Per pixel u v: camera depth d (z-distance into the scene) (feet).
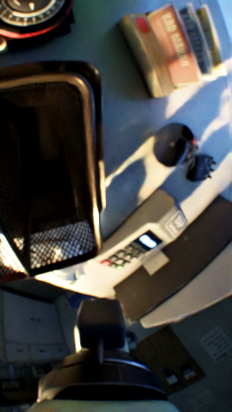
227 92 0.684
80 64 0.310
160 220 0.696
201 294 0.876
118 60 0.412
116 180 0.689
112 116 0.527
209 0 0.273
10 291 4.437
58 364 0.177
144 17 0.269
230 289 0.784
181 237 1.202
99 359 0.166
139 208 0.811
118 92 0.483
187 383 2.046
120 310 0.295
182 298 0.929
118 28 0.328
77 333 0.232
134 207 0.830
